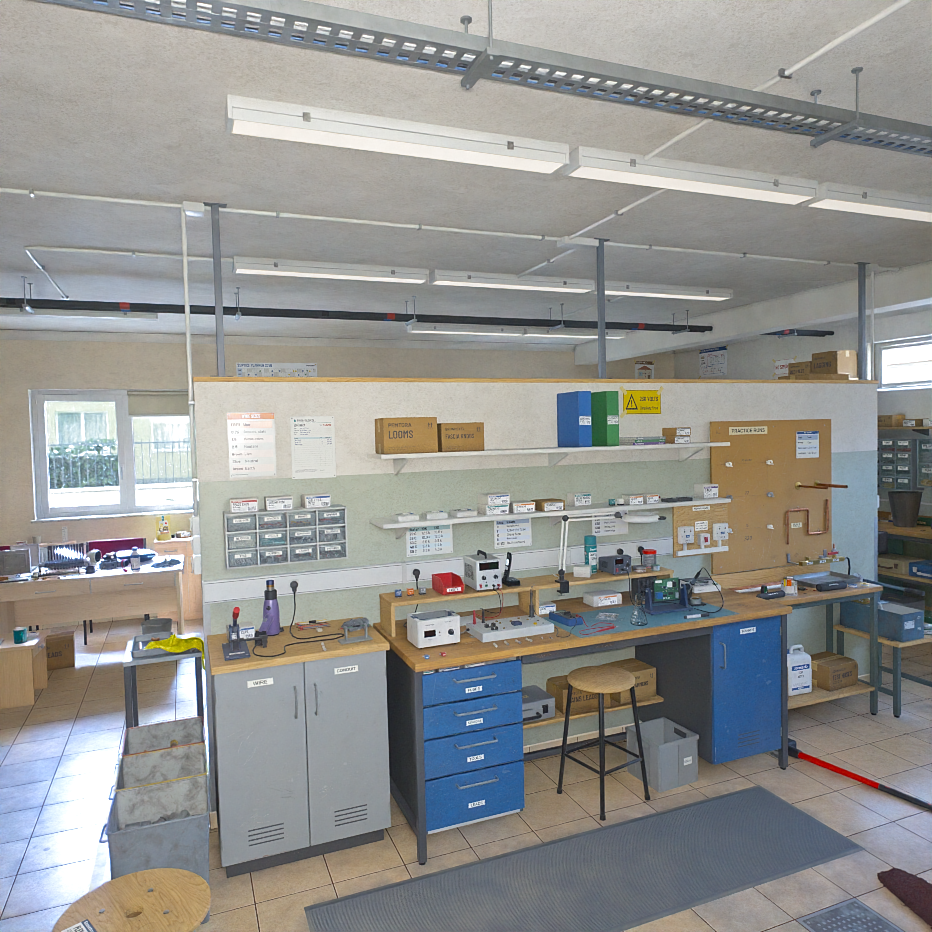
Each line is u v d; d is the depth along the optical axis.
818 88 2.244
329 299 5.541
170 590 6.176
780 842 3.050
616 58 2.031
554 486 3.893
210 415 3.219
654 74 1.877
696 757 3.592
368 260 4.326
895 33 1.937
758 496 4.393
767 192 3.018
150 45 1.904
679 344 7.068
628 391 4.051
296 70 2.054
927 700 4.564
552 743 3.931
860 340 4.749
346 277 4.452
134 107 2.258
